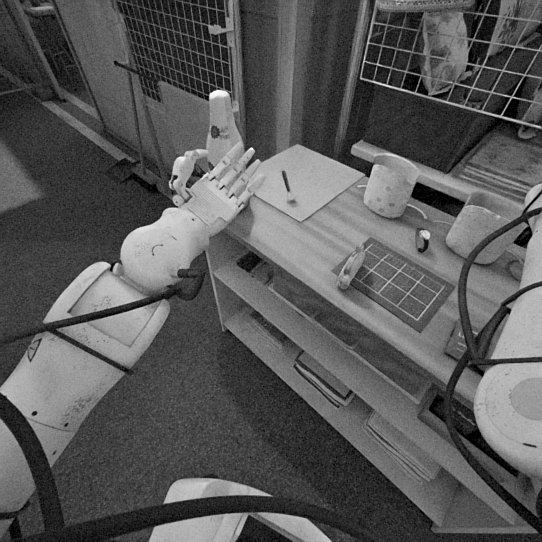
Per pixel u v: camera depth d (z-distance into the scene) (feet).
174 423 4.010
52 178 7.815
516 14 3.887
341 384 3.793
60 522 0.483
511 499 0.718
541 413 0.616
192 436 3.910
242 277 3.747
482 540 3.291
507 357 0.756
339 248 2.621
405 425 2.650
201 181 1.517
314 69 4.054
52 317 0.926
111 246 6.198
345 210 2.974
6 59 13.650
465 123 3.222
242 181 1.640
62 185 7.614
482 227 2.313
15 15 9.781
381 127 3.874
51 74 10.477
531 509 2.182
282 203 3.014
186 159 1.381
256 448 3.829
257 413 4.106
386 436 3.400
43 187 7.544
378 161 2.826
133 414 4.077
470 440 2.451
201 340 4.821
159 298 0.963
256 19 3.801
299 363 3.978
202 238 1.315
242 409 4.138
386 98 3.641
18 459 0.803
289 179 3.302
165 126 6.900
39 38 15.284
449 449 2.533
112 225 6.630
